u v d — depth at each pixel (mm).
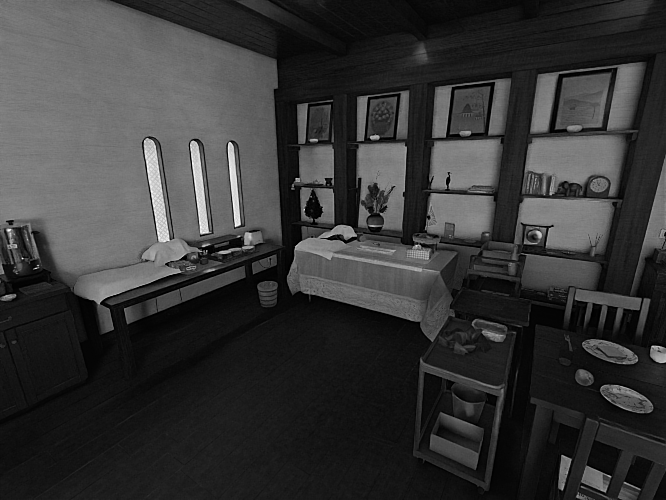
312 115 4745
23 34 2463
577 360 1736
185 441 2149
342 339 3354
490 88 3486
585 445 1130
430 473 1911
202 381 2736
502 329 2041
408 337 3377
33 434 2211
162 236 3694
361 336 3406
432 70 3526
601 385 1543
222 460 2011
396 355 3069
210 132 3944
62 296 2453
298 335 3440
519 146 3262
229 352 3147
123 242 3281
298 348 3202
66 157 2794
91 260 3063
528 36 3094
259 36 3801
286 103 4698
